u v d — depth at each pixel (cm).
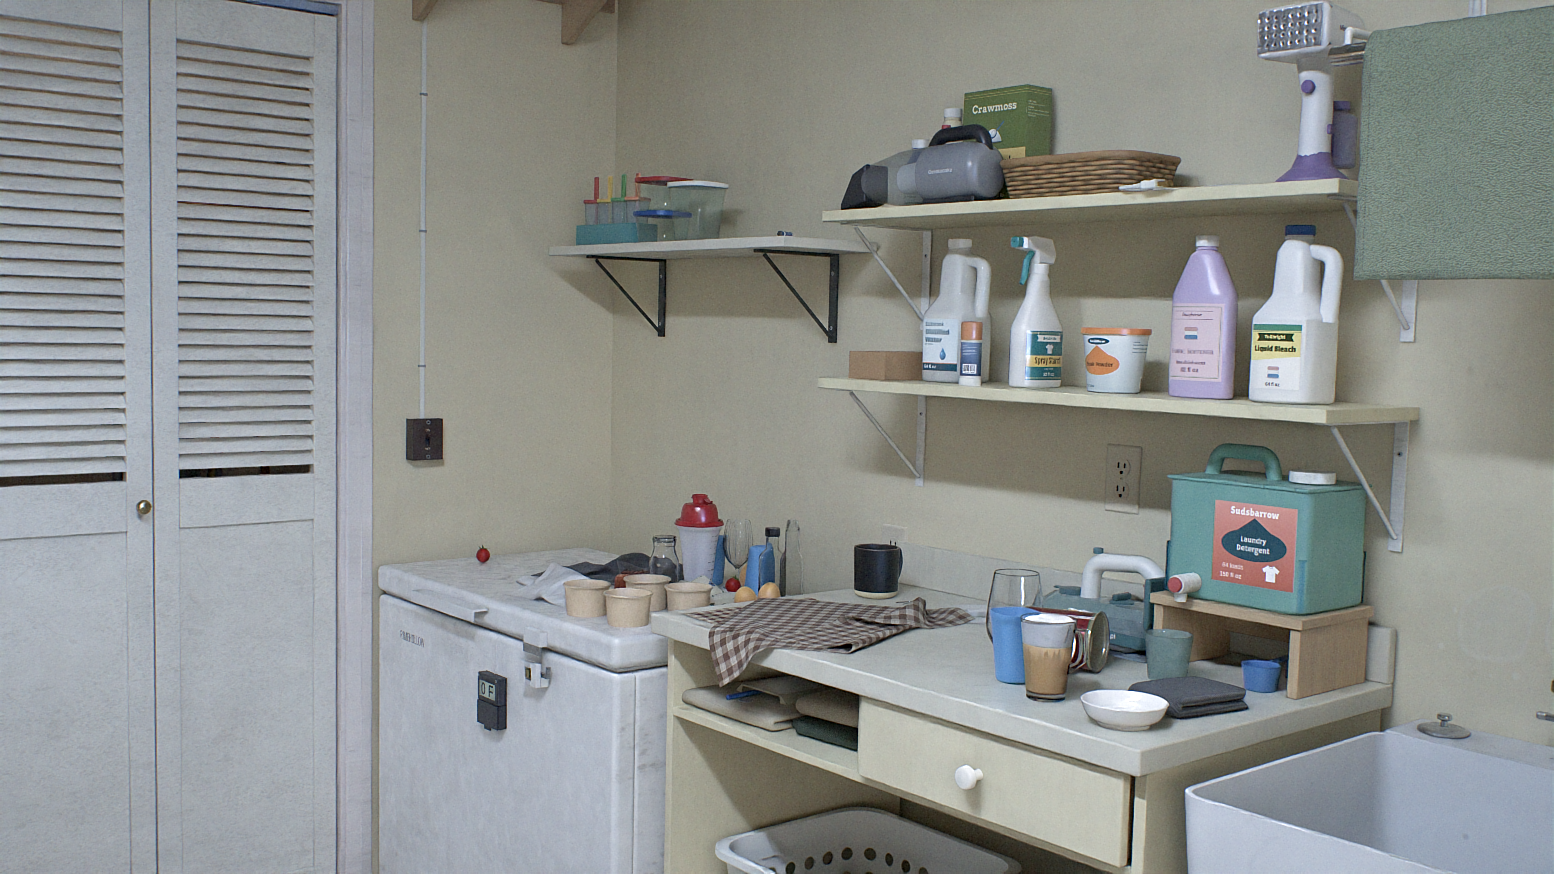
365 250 325.9
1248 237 233.5
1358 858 158.7
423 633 314.4
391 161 329.9
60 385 292.4
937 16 282.7
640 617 269.0
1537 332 200.4
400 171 331.4
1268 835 167.0
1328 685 210.6
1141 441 250.3
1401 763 204.0
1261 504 209.8
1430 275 175.3
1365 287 219.0
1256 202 211.9
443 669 308.0
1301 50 203.3
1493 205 168.6
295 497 323.6
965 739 202.6
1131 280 250.7
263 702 323.5
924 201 256.3
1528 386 201.6
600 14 360.9
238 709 320.1
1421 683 214.4
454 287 342.0
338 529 330.1
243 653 319.8
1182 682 202.1
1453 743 200.3
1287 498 206.7
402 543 338.7
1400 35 177.6
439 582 309.9
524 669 277.5
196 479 309.8
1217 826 172.1
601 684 262.6
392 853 329.4
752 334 328.2
